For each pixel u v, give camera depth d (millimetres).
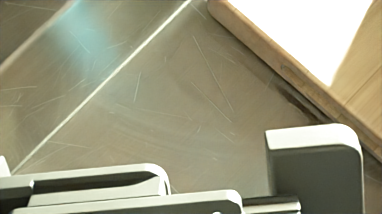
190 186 622
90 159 629
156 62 652
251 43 638
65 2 507
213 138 633
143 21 621
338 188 191
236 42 656
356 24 613
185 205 173
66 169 627
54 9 506
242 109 640
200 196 174
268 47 618
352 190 192
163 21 656
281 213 178
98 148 632
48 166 628
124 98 644
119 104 642
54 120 621
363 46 608
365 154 628
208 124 637
